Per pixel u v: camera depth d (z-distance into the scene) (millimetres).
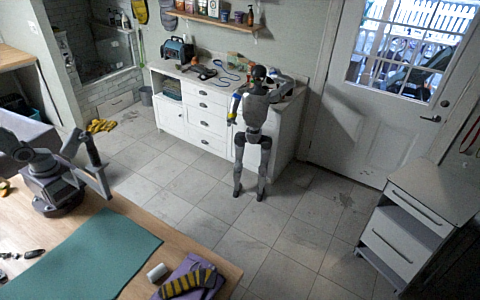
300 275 2159
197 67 2822
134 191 2740
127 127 3587
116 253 1253
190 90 2830
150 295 1123
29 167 1317
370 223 2051
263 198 2766
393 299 2054
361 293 2074
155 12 3318
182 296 1075
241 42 2916
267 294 2031
